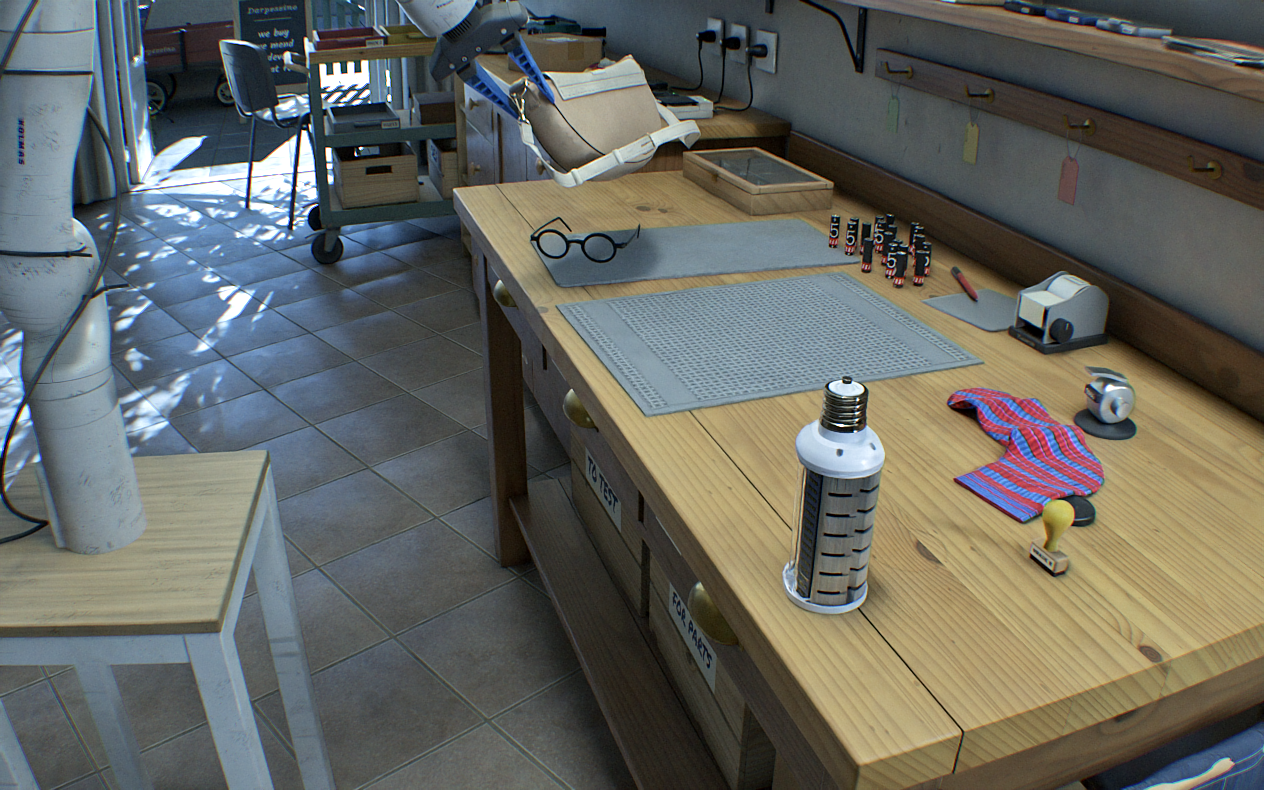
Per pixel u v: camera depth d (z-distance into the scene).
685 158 1.966
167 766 1.594
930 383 1.147
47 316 0.851
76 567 0.945
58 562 0.950
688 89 2.443
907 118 1.709
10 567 0.936
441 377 3.022
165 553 0.976
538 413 2.820
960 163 1.587
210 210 4.709
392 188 3.956
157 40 6.922
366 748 1.672
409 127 3.924
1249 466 0.973
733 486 0.942
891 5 1.334
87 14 0.786
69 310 0.864
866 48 1.795
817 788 0.790
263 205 4.768
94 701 1.243
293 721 1.303
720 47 2.367
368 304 3.562
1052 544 0.811
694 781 1.407
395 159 3.914
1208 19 1.068
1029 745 0.688
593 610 1.764
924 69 1.605
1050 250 1.383
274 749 1.654
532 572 2.154
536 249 1.551
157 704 1.731
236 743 0.948
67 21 0.767
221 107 7.362
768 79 2.181
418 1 1.037
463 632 1.967
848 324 1.297
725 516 0.896
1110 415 1.033
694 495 0.927
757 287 1.415
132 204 4.857
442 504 2.389
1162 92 1.162
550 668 1.878
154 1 7.404
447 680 1.839
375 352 3.184
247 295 3.646
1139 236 1.242
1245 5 1.011
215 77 7.816
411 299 3.607
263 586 1.210
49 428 0.906
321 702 1.769
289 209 4.379
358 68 8.228
